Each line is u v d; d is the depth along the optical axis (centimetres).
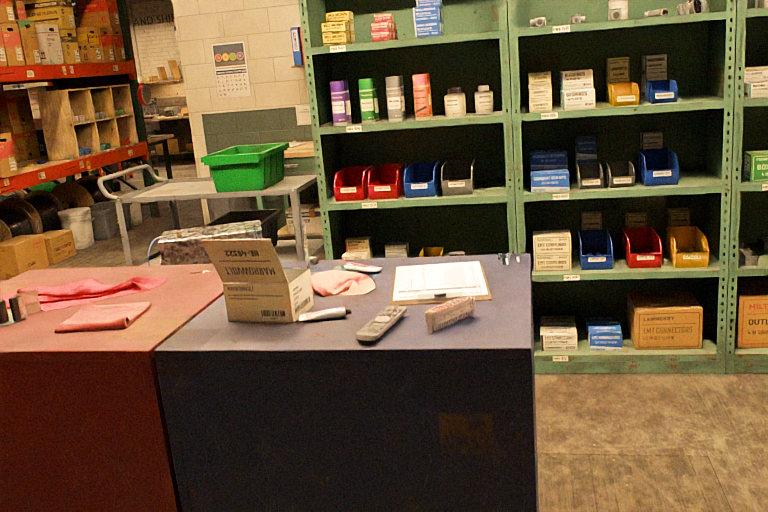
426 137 380.5
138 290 195.0
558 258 343.8
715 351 339.9
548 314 393.4
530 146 372.1
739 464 266.8
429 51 368.9
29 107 750.2
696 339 342.7
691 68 348.8
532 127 369.5
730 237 322.2
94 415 158.7
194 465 157.4
